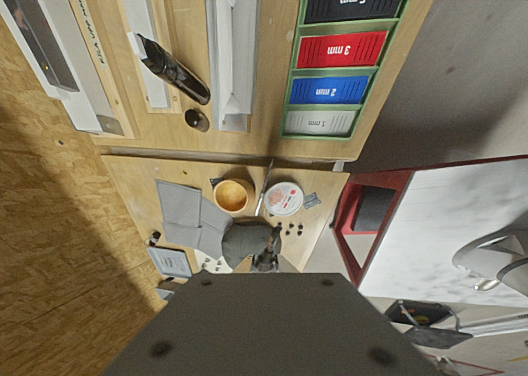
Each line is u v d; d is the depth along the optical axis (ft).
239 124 0.894
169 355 0.169
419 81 2.140
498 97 2.084
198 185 1.270
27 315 1.184
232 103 0.836
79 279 1.424
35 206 1.060
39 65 0.755
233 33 0.682
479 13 1.751
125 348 0.180
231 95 0.816
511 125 2.213
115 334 1.957
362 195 2.522
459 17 1.791
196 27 0.739
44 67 0.755
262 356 0.164
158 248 1.861
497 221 0.948
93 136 1.137
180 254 1.918
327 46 0.677
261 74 0.792
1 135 0.873
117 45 0.838
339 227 3.153
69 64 0.793
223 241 1.271
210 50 0.705
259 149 1.010
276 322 0.208
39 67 0.788
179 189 1.317
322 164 1.080
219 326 0.205
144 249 1.973
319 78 0.744
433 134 2.436
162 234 1.761
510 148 2.356
